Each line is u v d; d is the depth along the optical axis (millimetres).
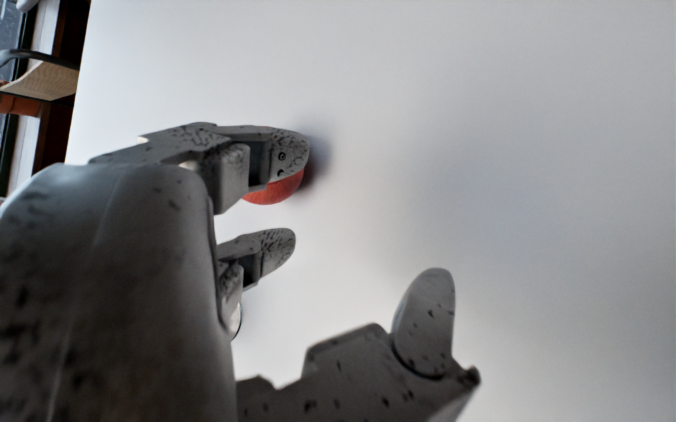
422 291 95
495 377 193
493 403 192
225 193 97
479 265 203
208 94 375
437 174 224
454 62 225
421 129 233
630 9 177
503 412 189
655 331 158
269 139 123
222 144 99
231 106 350
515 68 204
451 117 222
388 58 253
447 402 61
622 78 175
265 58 329
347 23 278
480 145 211
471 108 216
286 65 312
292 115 301
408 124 239
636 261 165
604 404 166
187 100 397
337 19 285
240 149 103
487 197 205
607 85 179
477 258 205
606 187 174
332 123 276
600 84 180
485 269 201
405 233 231
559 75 191
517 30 206
